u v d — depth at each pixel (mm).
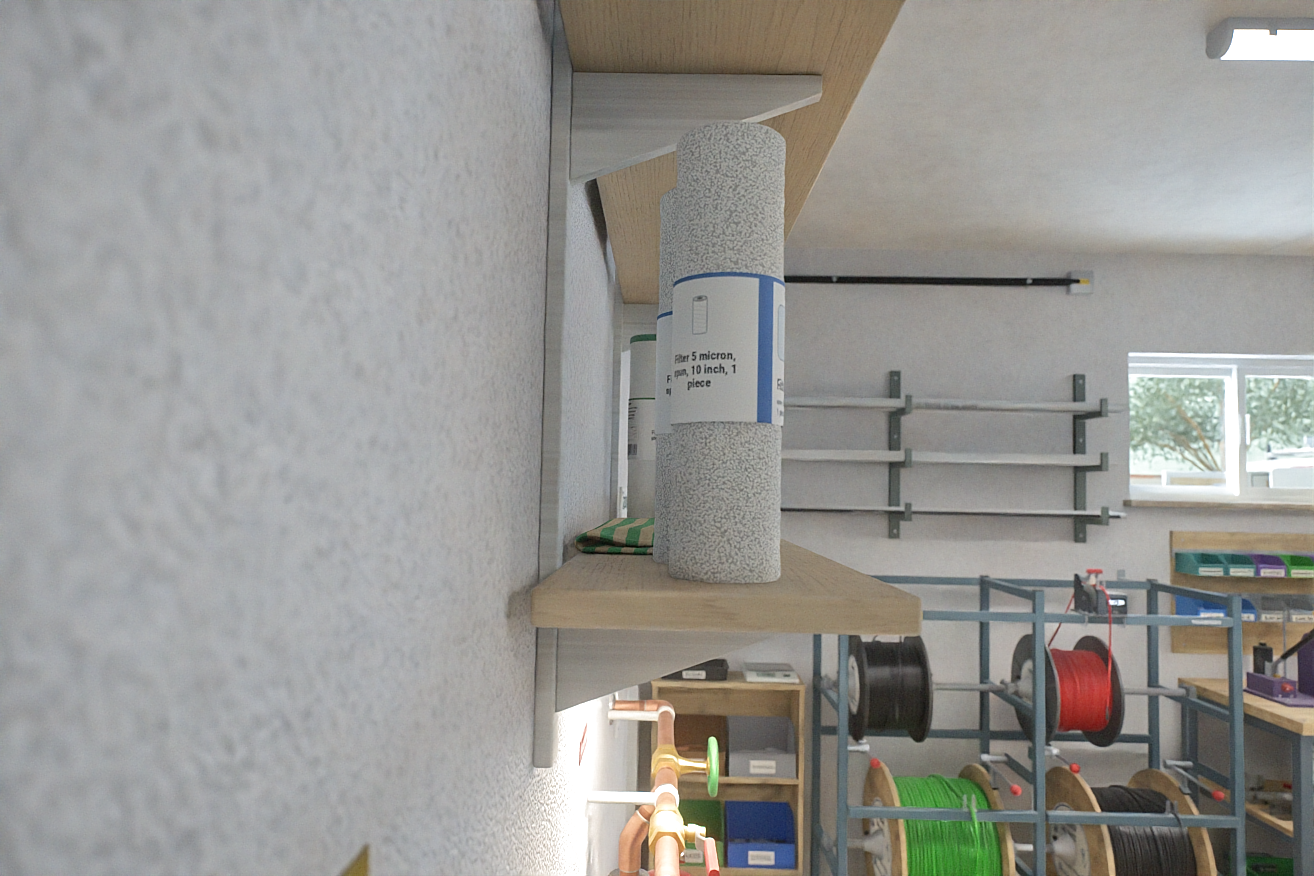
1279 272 3373
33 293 101
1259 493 3421
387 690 236
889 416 3362
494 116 363
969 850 2754
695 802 3254
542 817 560
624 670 519
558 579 449
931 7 1707
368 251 214
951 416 3363
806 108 585
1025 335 3376
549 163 531
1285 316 3363
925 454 3272
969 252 3397
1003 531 3336
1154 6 1687
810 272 3403
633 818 964
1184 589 3004
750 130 460
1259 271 3375
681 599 408
